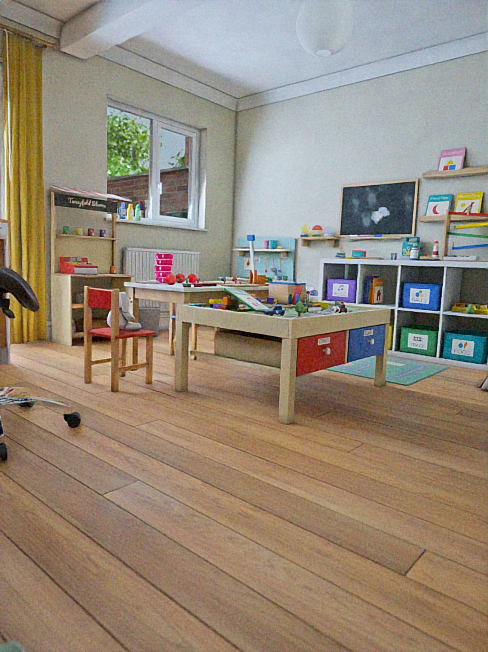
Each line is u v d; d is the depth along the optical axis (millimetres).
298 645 859
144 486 1440
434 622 928
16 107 3347
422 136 3931
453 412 2326
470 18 3317
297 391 2604
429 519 1313
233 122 5216
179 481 1483
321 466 1636
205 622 905
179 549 1132
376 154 4204
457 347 3479
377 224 4228
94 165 4006
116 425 1961
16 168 3388
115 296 2386
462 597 1003
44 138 3662
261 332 2110
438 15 3295
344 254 4140
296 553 1134
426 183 3935
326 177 4549
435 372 3209
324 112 4517
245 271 5258
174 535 1189
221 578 1034
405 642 875
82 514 1270
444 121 3809
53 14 3485
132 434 1866
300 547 1159
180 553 1117
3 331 2947
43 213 3608
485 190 3646
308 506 1359
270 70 4335
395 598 992
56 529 1195
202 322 2356
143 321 4227
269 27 3552
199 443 1802
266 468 1603
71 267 3668
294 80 4546
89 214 4019
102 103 4001
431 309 3588
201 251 5058
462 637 893
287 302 2909
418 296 3649
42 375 2739
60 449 1694
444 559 1133
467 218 3642
